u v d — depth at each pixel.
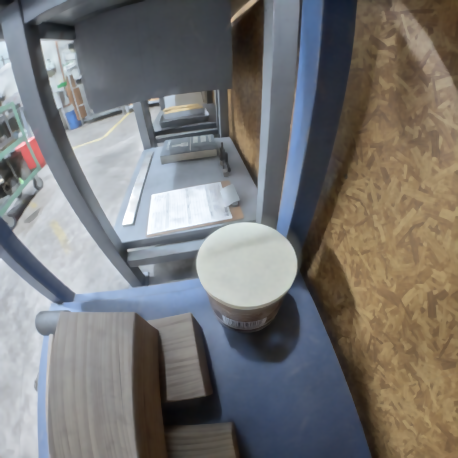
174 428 0.208
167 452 0.152
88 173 1.328
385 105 0.172
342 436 0.205
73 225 0.902
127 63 0.397
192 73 0.472
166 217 0.629
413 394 0.147
